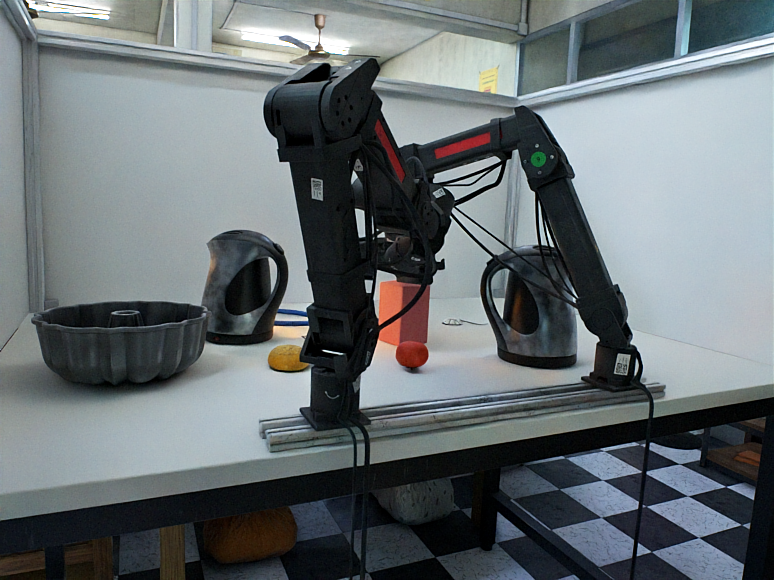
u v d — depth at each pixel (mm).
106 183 1410
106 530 590
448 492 2202
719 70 1252
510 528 2177
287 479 668
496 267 1094
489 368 1053
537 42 4848
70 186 1378
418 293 628
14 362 954
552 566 1948
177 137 1464
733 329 1235
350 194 652
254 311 1148
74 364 811
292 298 1650
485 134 949
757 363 1173
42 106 1331
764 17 3479
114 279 1447
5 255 1079
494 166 1015
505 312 1116
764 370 1119
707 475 2695
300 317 1448
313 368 703
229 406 799
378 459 704
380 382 940
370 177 652
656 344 1314
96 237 1417
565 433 843
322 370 684
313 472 669
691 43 3952
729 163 1236
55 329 811
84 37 1322
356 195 1072
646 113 1432
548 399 826
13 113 1174
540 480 2583
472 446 762
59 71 1335
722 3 3778
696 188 1310
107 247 1430
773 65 1146
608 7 3840
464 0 4394
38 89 1314
